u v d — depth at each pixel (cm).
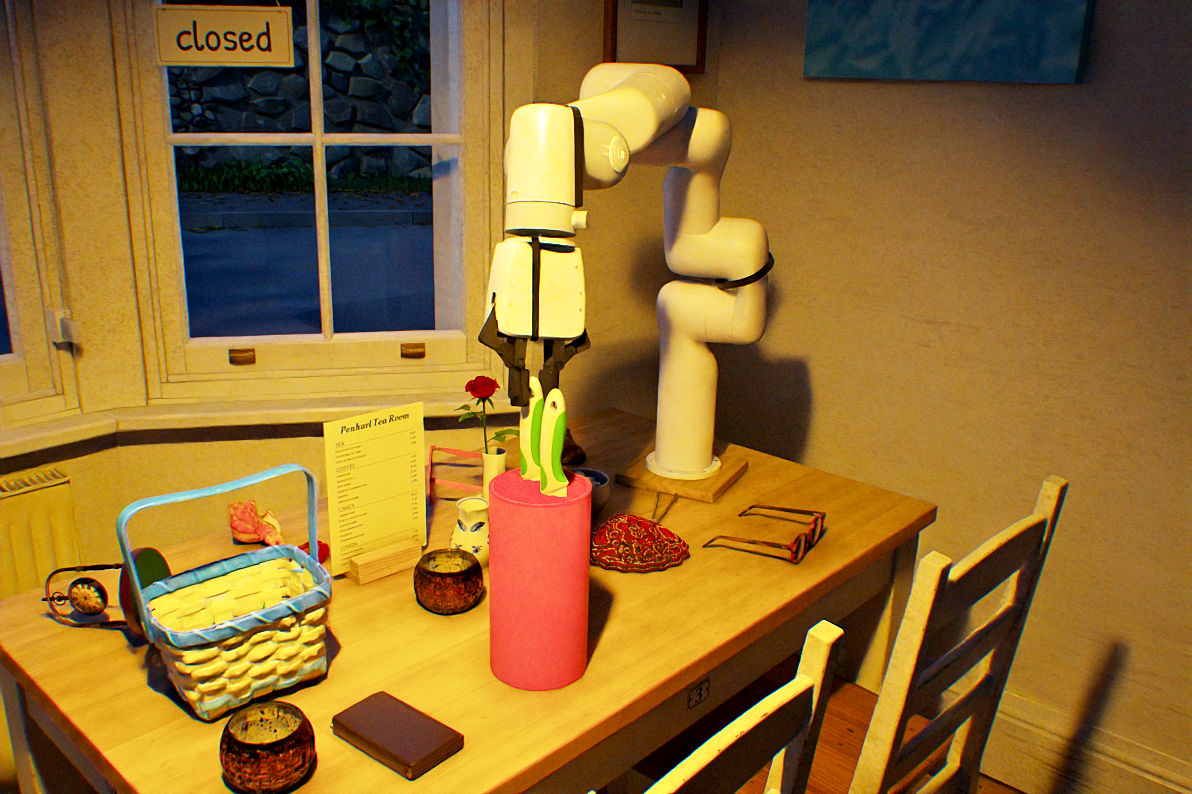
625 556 139.7
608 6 194.2
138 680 111.4
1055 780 203.8
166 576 121.6
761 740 90.0
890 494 166.7
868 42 197.2
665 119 127.7
